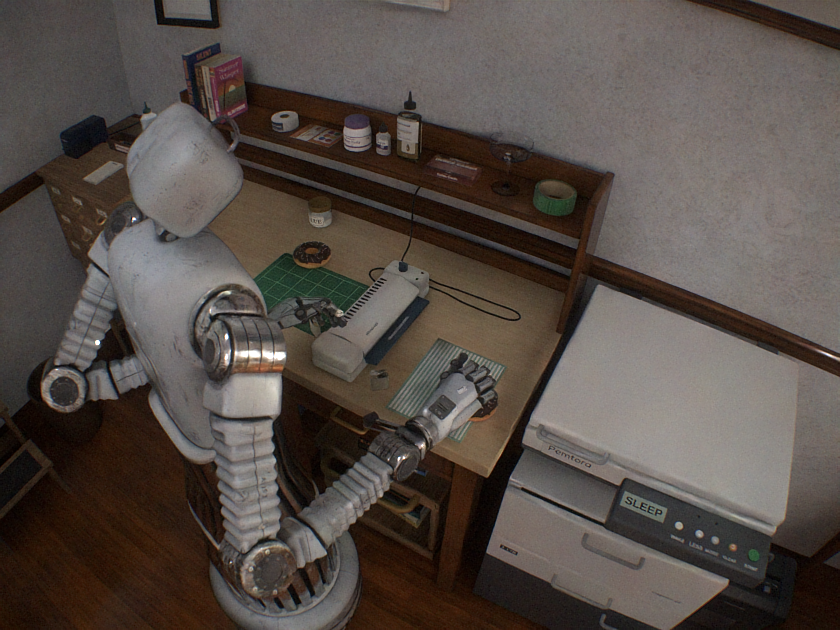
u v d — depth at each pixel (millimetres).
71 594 1630
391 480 921
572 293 1294
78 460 2044
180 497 1970
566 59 1160
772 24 846
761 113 997
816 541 1569
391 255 1604
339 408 1342
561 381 1155
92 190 1616
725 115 1044
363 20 1349
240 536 726
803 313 1191
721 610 1392
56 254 1993
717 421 1075
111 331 2397
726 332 1347
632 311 1315
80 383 915
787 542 1645
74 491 1938
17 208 1754
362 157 1412
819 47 850
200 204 692
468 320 1420
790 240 1115
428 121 1447
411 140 1342
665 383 1152
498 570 1498
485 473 1129
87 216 1722
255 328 736
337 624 1546
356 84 1486
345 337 1262
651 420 1081
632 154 1215
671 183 1205
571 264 1469
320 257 1528
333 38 1427
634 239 1343
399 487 1527
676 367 1185
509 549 1385
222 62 1483
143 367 916
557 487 1209
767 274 1194
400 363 1311
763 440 1036
